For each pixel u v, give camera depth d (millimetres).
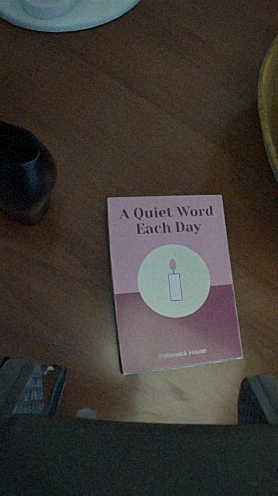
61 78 389
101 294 365
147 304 358
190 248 383
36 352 332
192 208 392
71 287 356
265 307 422
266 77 370
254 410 120
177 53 446
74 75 395
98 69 407
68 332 347
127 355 342
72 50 399
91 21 401
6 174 255
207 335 372
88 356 349
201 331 371
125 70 418
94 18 401
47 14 370
